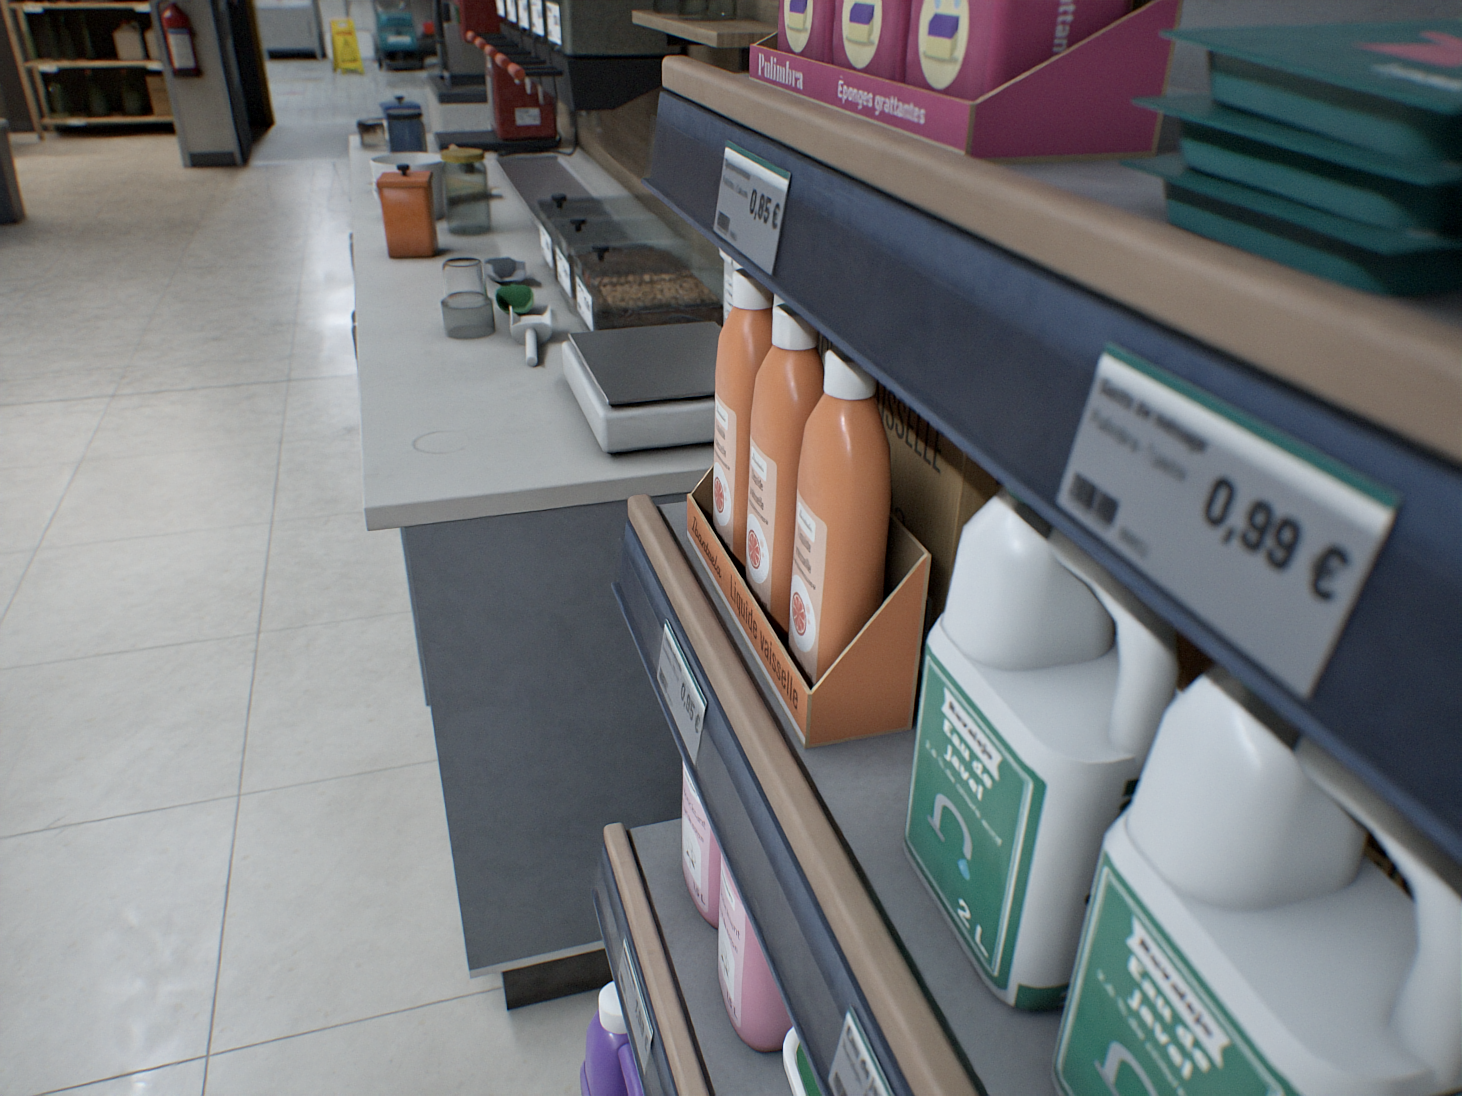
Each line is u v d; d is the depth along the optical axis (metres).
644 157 2.661
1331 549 0.281
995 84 0.535
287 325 4.756
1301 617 0.290
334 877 1.973
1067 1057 0.500
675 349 1.533
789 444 0.762
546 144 3.398
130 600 2.783
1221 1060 0.391
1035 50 0.531
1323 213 0.352
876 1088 0.557
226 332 4.663
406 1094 1.605
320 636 2.650
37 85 9.049
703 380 1.427
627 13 2.125
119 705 2.404
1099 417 0.367
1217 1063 0.393
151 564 2.943
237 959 1.812
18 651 2.580
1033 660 0.540
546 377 1.648
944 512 0.714
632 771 1.568
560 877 1.621
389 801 2.148
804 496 0.720
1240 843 0.396
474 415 1.513
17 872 1.974
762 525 0.813
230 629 2.672
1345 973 0.384
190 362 4.332
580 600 1.411
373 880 1.968
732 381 0.852
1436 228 0.331
